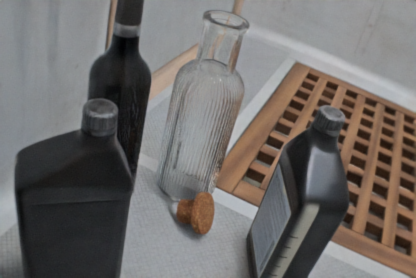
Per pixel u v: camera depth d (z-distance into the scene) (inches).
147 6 28.61
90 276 17.34
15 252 18.83
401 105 42.50
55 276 16.63
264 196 20.85
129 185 14.98
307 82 41.31
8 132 19.71
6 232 19.58
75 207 14.63
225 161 28.29
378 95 43.06
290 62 44.08
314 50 47.16
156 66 34.38
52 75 21.25
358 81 44.50
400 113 40.83
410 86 44.55
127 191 15.01
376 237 27.95
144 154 26.92
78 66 23.16
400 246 26.44
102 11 23.01
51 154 14.07
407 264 24.08
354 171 30.83
